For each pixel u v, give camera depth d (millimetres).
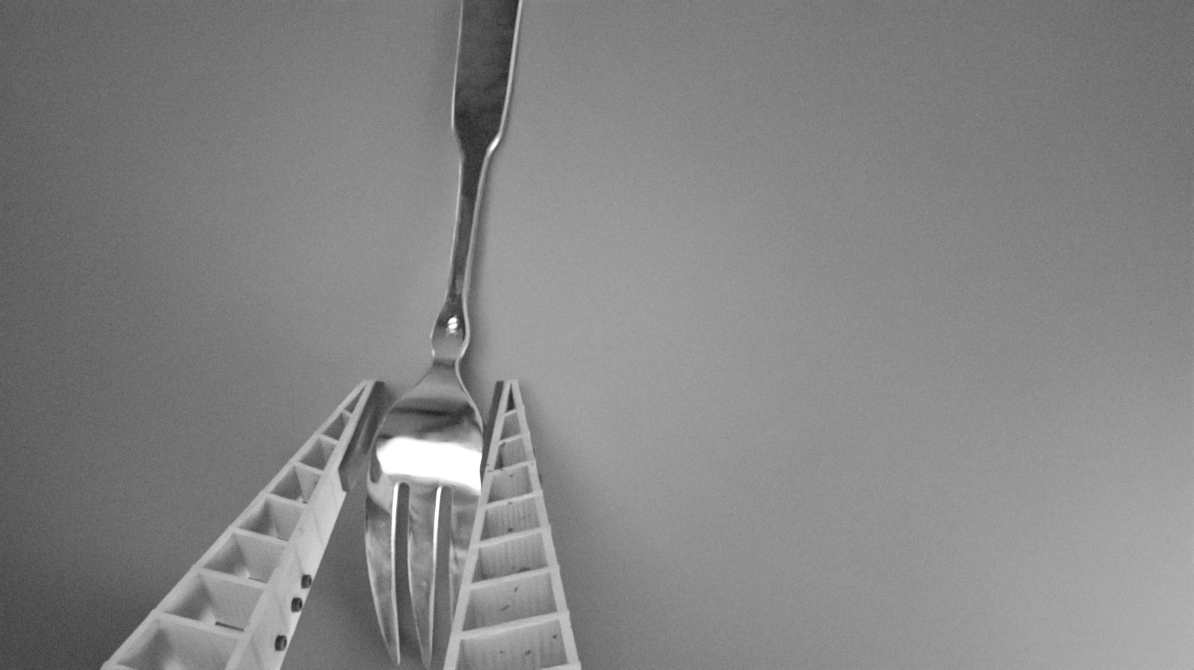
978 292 195
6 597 189
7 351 196
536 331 195
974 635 186
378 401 180
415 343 195
